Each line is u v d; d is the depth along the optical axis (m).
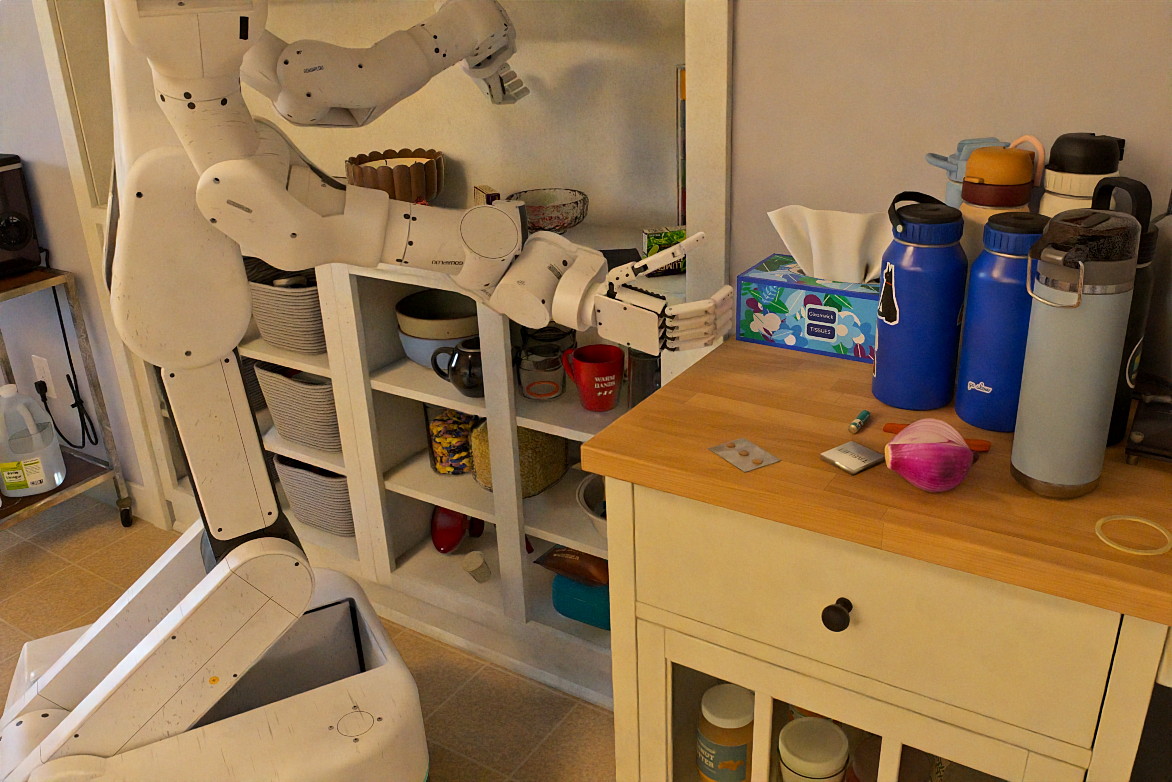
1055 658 0.855
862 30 1.207
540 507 1.932
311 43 1.328
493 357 1.734
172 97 0.983
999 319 0.984
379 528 2.089
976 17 1.132
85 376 2.563
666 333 1.158
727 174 1.360
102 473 2.529
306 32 2.114
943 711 0.938
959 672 0.913
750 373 1.203
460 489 2.011
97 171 2.226
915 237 1.021
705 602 1.051
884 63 1.207
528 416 1.780
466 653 2.079
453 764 1.786
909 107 1.209
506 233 1.182
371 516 2.090
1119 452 0.980
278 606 1.356
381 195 1.147
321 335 2.078
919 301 1.034
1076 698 0.857
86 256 2.354
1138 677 0.819
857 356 1.224
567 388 1.890
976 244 1.073
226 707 1.593
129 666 1.293
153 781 1.262
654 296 1.143
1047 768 0.897
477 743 1.834
